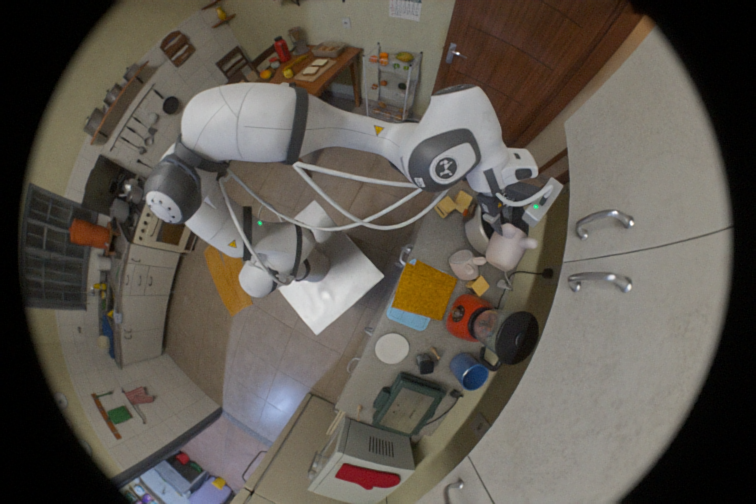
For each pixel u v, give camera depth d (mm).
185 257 1719
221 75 1377
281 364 1541
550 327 230
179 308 1619
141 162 1000
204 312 1617
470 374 701
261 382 1502
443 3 617
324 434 1012
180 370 1457
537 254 705
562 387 146
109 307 800
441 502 139
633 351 69
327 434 1024
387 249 1702
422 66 1256
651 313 63
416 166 249
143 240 991
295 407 1460
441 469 451
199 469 990
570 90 641
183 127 147
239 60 1384
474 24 616
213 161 206
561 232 584
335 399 1484
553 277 548
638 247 105
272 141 190
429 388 653
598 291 161
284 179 1829
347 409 718
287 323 1608
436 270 808
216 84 1402
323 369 1536
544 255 654
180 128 1307
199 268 1696
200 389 1441
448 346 763
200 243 1742
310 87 1133
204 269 1694
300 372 1530
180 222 207
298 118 188
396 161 309
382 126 311
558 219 622
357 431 670
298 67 1194
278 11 855
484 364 485
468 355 710
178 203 180
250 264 403
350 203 1773
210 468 1107
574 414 100
